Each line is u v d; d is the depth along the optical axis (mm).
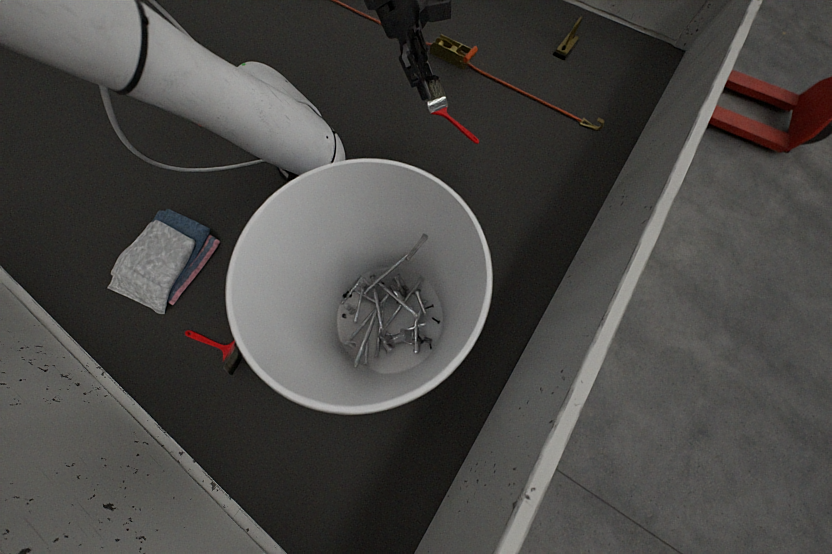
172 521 430
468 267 362
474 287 334
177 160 765
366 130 809
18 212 706
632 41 954
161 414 559
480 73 893
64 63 244
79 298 635
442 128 815
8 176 741
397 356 590
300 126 440
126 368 587
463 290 402
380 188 376
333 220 418
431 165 771
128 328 614
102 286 645
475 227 303
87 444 448
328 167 326
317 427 555
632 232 463
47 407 458
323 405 242
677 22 917
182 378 581
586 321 422
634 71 905
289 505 512
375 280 604
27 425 415
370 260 602
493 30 964
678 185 457
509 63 910
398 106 842
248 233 300
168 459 519
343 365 482
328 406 242
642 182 561
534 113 839
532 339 594
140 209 713
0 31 211
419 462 537
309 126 457
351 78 879
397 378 447
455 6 1006
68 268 658
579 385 353
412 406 569
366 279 646
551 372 426
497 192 744
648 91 876
